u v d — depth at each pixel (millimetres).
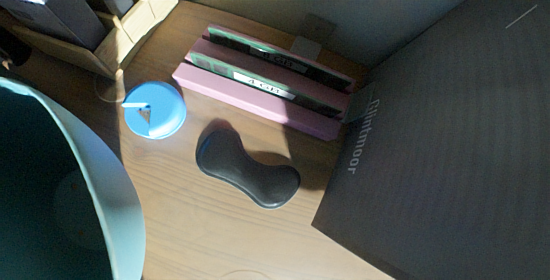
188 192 184
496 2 71
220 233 181
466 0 96
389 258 85
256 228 187
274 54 182
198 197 184
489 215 52
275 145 205
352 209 138
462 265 52
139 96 168
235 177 189
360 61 240
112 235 66
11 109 94
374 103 177
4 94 79
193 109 198
